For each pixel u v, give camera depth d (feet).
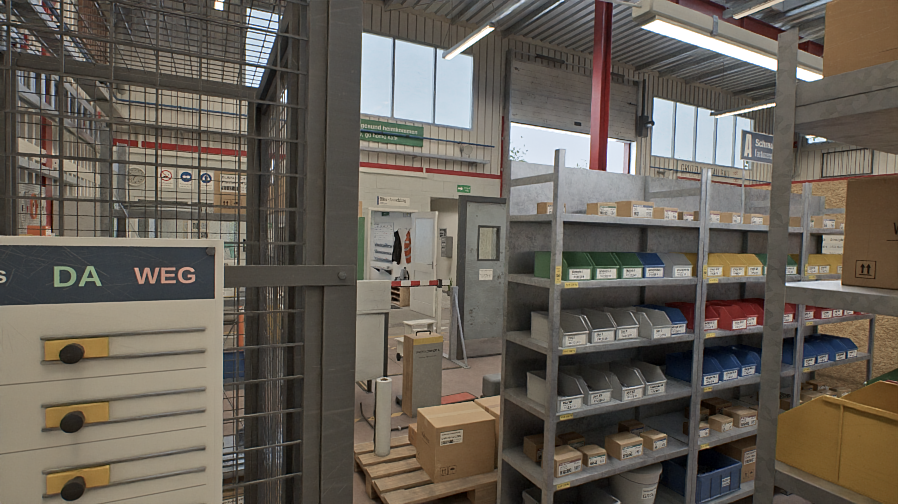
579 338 7.069
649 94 42.049
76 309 1.804
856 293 2.484
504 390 7.968
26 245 1.727
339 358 2.334
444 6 31.144
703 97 45.356
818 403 2.746
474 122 34.315
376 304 13.901
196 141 26.364
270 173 2.215
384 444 10.148
